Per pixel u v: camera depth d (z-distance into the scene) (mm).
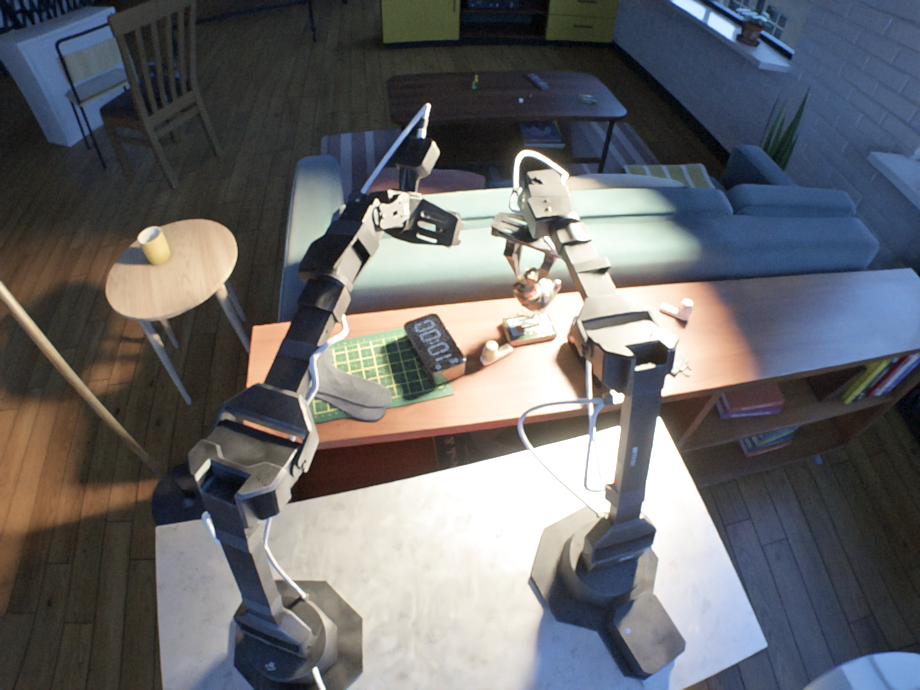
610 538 648
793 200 1236
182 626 695
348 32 4119
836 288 1177
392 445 1240
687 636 711
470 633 722
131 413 1700
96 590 1295
